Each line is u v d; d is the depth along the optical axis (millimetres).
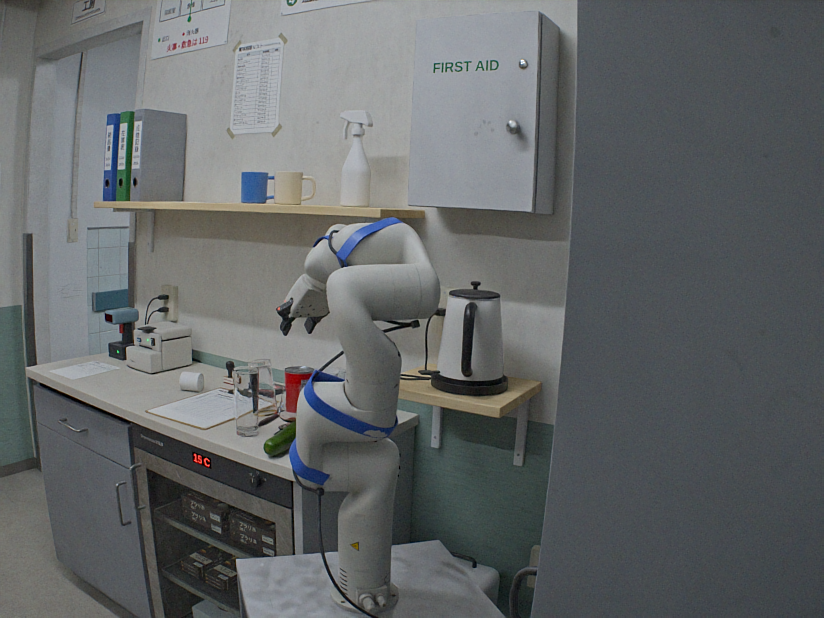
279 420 1707
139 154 2011
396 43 1769
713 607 610
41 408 1971
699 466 612
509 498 1730
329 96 1890
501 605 1770
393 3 1762
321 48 1890
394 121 1794
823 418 548
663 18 588
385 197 1829
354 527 1093
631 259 630
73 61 2972
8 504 2559
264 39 1993
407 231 1107
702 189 590
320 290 1471
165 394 1845
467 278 1734
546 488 1677
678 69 587
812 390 552
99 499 1844
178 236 2250
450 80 1538
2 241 2765
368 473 1077
